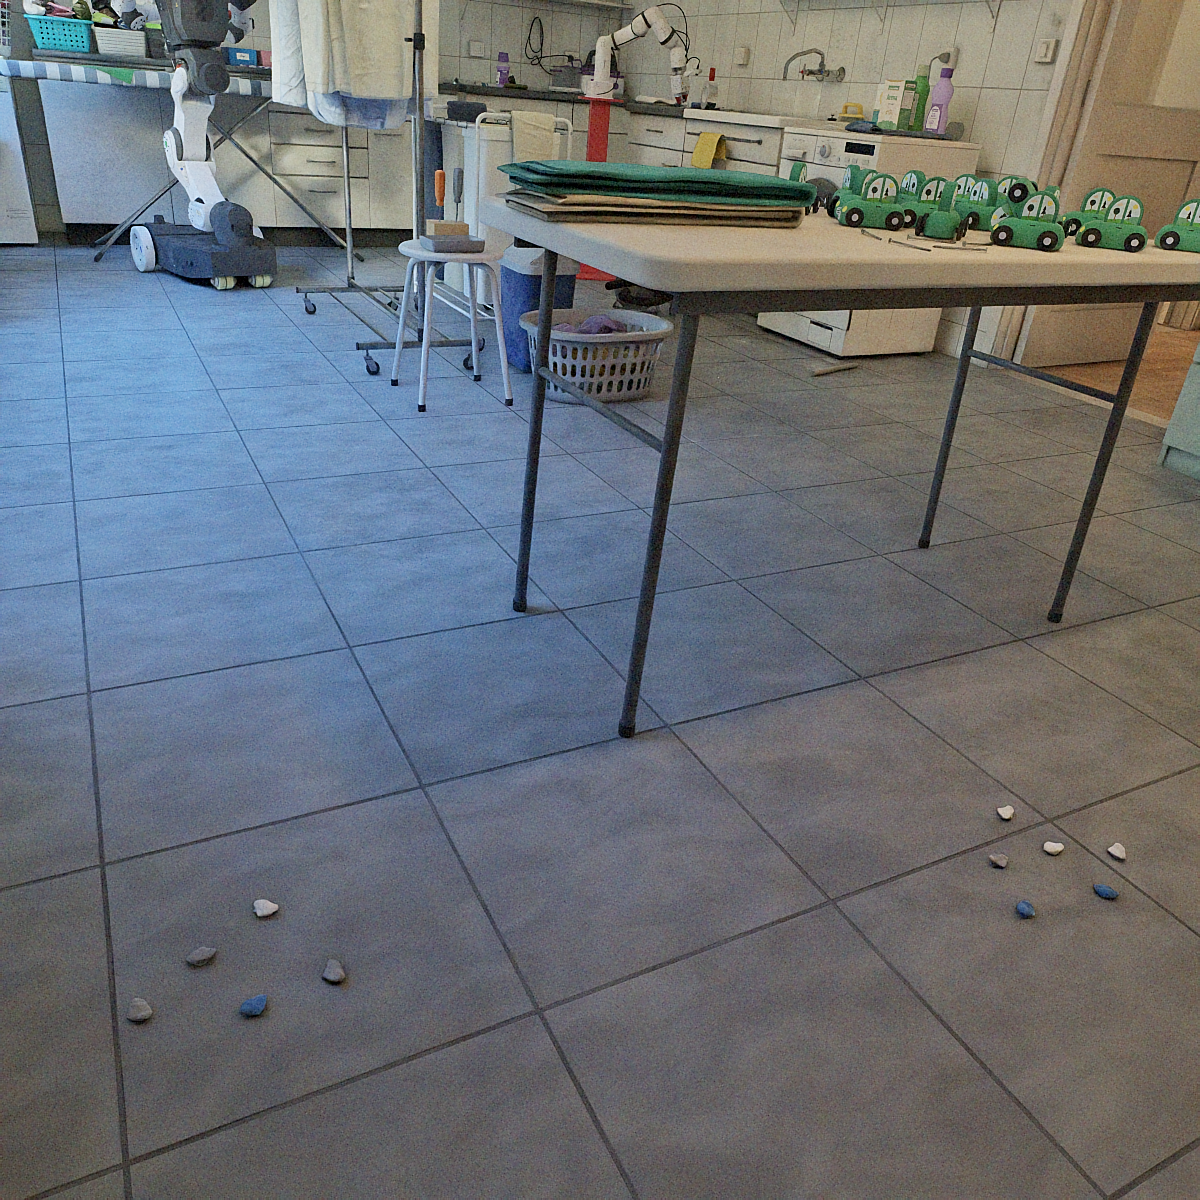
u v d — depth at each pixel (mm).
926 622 1944
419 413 2911
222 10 3968
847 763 1498
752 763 1479
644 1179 896
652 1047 1022
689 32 5562
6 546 1929
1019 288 1420
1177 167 4022
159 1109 920
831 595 2020
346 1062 979
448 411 2951
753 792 1417
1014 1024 1084
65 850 1208
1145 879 1315
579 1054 1008
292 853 1234
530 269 3227
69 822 1252
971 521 2464
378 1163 890
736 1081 994
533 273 3234
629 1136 932
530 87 6119
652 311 4606
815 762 1494
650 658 1735
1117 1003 1121
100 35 4693
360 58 3276
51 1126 897
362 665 1641
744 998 1087
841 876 1274
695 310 1181
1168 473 2954
